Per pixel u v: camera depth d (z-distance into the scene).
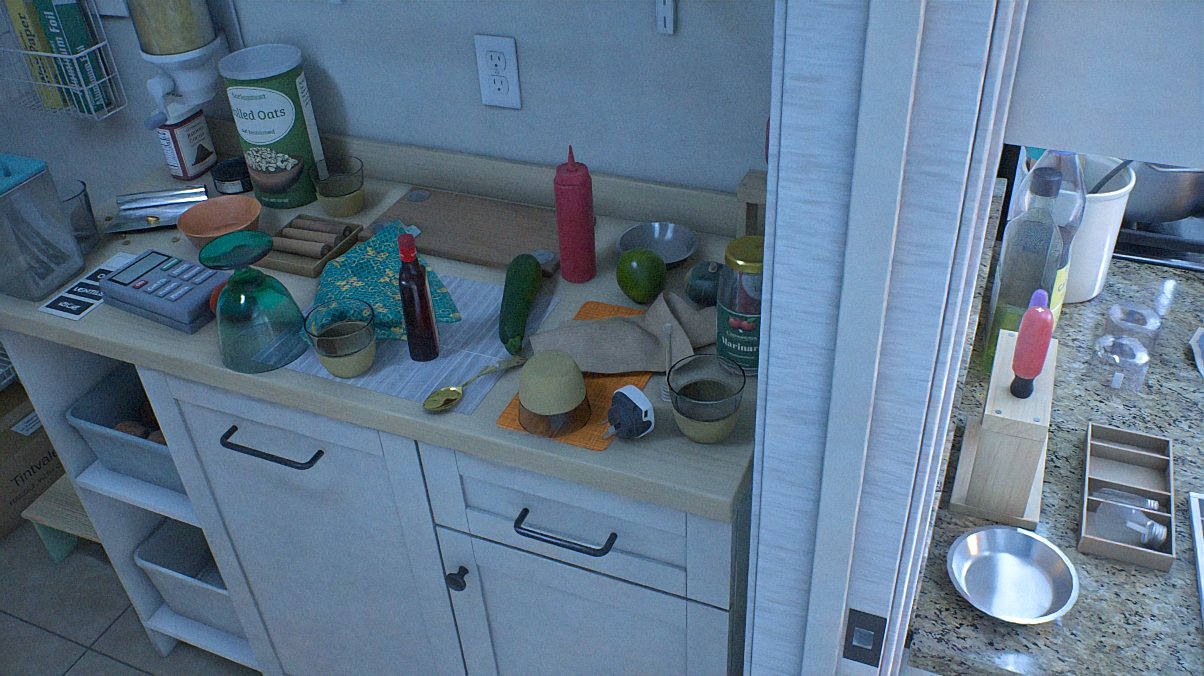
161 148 1.987
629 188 1.581
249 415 1.411
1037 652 0.938
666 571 1.239
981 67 0.589
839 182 0.667
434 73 1.625
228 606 1.896
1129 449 1.116
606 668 1.423
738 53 1.402
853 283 0.693
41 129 2.104
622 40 1.461
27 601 2.234
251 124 1.623
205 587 1.871
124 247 1.638
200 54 1.645
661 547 1.226
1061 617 0.968
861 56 0.614
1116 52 0.615
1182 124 0.622
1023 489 1.033
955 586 0.976
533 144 1.627
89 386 1.781
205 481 1.565
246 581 1.706
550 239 1.555
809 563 0.882
